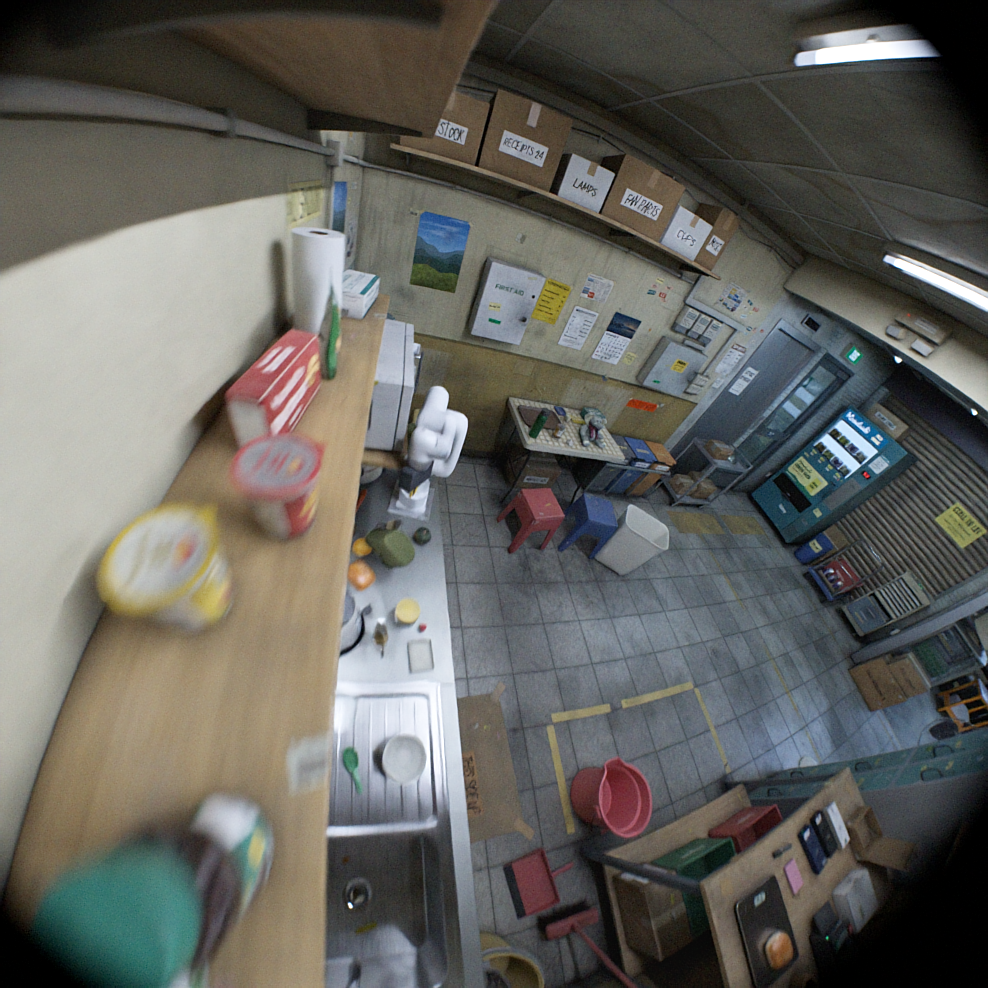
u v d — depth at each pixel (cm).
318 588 33.3
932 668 168.0
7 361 14.3
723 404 288.6
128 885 6.7
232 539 34.2
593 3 55.1
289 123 49.1
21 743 13.9
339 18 13.3
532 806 128.9
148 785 17.4
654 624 221.1
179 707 22.0
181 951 6.1
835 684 210.1
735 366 248.2
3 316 13.3
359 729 78.5
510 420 275.6
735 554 305.1
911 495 240.3
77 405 21.1
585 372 245.0
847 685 211.2
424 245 170.4
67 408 20.1
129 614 25.3
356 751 74.5
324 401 55.9
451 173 144.5
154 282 28.0
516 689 169.7
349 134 95.1
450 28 15.7
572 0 56.6
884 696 185.8
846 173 68.3
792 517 337.0
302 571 34.1
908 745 169.7
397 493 140.0
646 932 75.7
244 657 26.6
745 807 124.3
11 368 14.6
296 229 55.8
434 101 35.0
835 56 29.4
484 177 141.8
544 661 184.9
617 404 272.0
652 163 141.2
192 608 22.6
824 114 51.8
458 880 57.7
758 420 301.7
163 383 33.0
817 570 300.1
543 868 109.4
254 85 34.0
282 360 42.9
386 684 88.1
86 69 12.4
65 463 20.4
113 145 17.6
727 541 317.4
